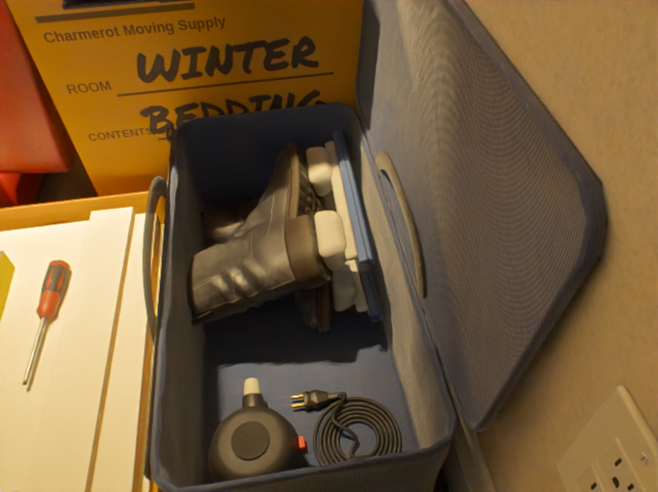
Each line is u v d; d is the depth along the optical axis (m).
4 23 0.695
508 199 0.372
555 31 0.306
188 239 0.762
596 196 0.277
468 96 0.424
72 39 0.709
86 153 0.841
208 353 0.775
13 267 0.793
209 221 0.851
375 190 0.722
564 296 0.307
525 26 0.340
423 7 0.511
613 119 0.265
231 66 0.772
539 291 0.340
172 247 0.648
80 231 0.849
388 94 0.657
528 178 0.343
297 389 0.733
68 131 0.809
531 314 0.352
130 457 0.603
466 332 0.466
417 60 0.540
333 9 0.734
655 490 0.262
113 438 0.619
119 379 0.670
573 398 0.341
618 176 0.267
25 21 0.683
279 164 0.789
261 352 0.774
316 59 0.785
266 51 0.764
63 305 0.750
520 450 0.440
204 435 0.680
